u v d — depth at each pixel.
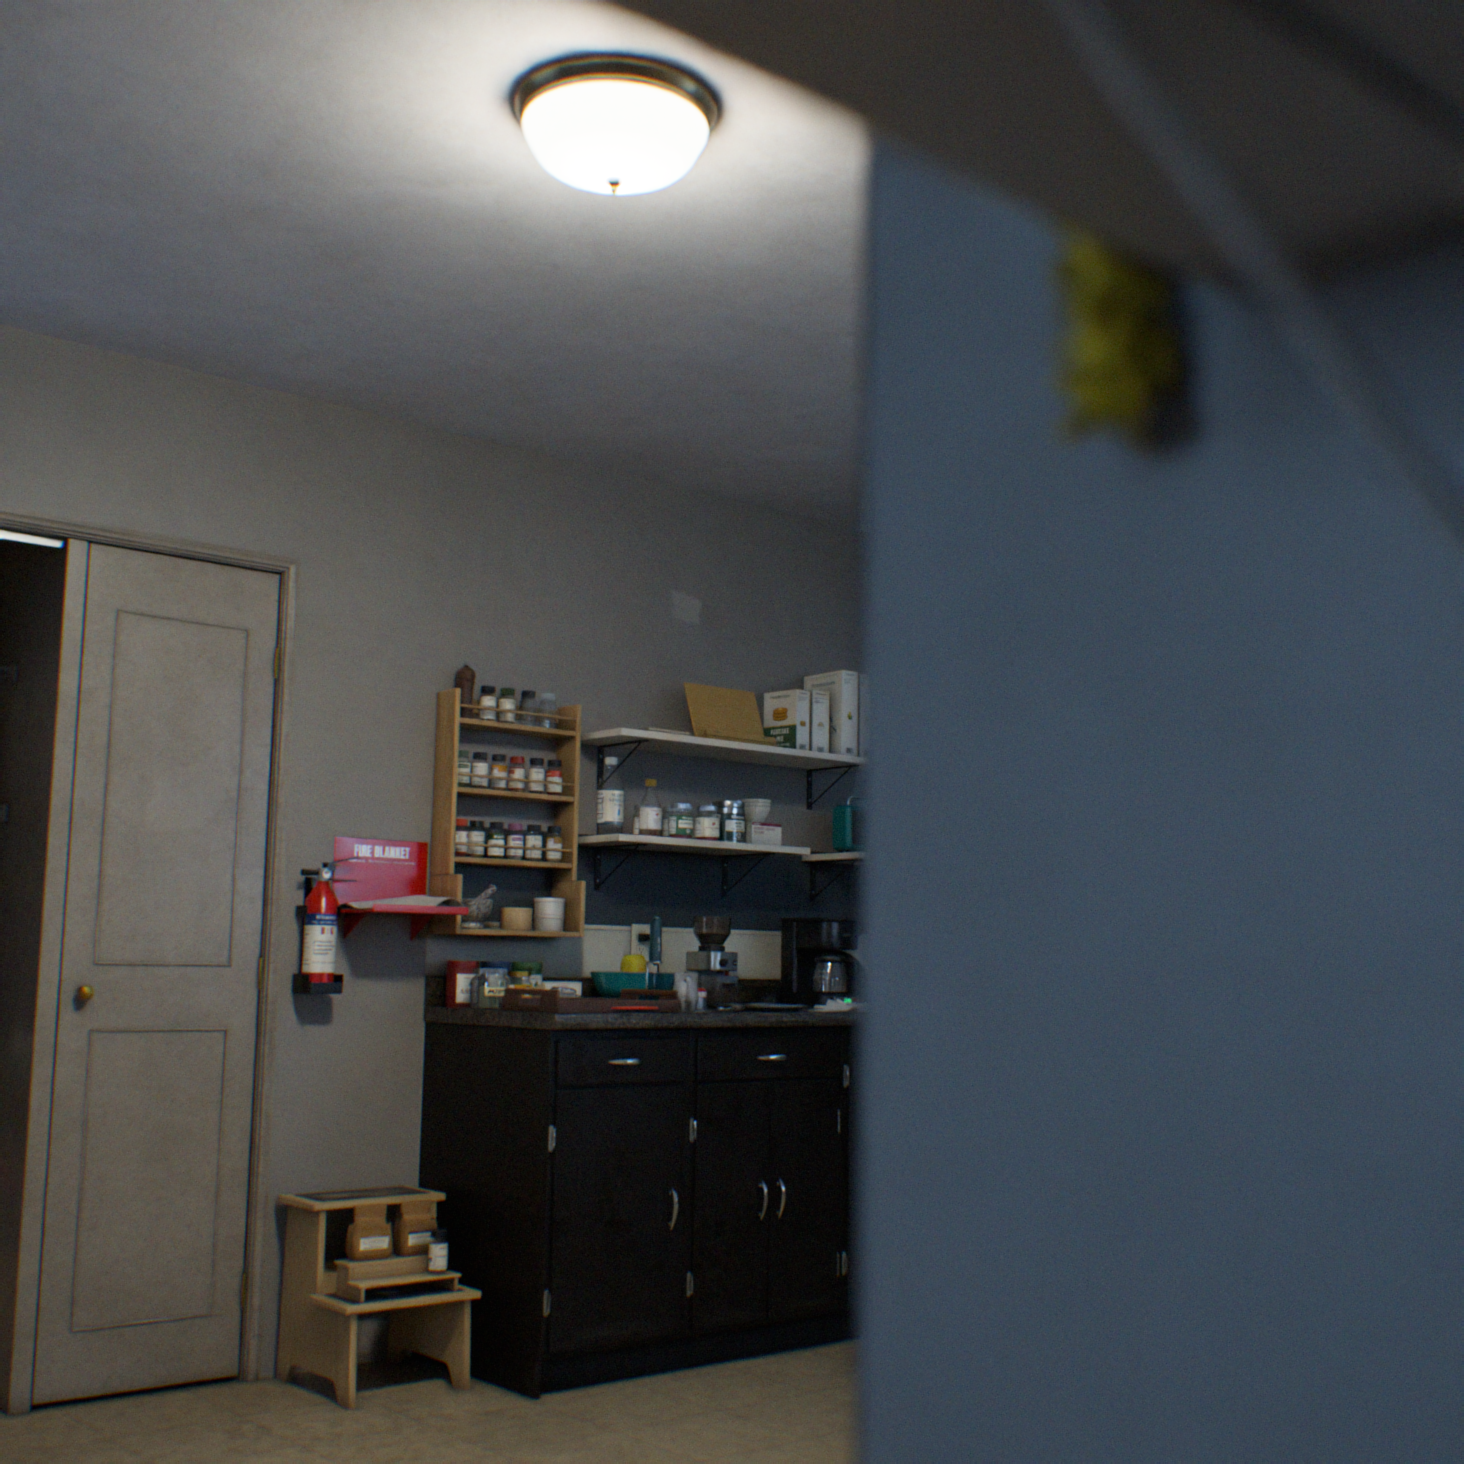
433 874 4.783
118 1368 4.139
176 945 4.324
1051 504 0.642
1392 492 0.535
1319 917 0.539
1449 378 0.524
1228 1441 0.545
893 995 0.679
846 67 0.436
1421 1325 0.502
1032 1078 0.623
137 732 4.310
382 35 2.846
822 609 5.861
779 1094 4.739
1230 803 0.568
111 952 4.219
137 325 4.174
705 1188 4.546
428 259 3.752
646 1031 4.482
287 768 4.541
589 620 5.231
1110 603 0.617
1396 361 0.538
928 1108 0.659
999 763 0.649
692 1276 4.494
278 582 4.591
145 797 4.308
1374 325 0.545
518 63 2.928
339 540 4.716
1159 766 0.590
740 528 5.657
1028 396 0.656
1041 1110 0.618
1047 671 0.636
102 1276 4.135
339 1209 4.538
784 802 5.671
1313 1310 0.528
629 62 2.895
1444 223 0.520
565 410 4.763
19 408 4.194
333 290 3.935
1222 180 0.398
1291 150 0.476
